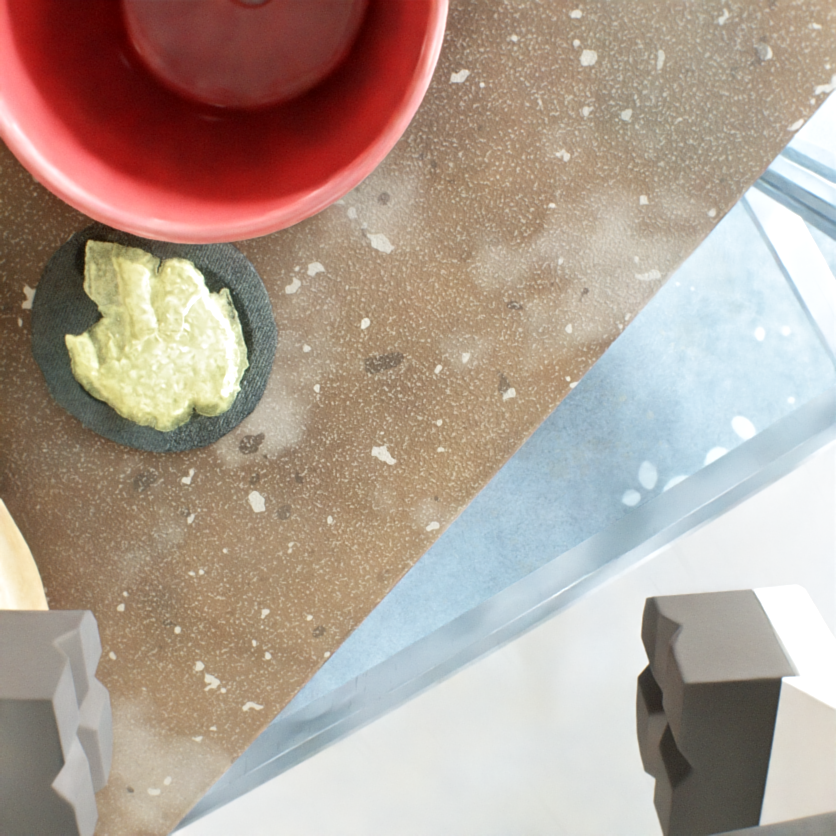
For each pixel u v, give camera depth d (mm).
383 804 604
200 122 344
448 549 1403
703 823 108
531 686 583
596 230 377
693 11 355
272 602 416
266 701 429
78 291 379
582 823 610
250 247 377
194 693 427
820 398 590
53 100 290
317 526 407
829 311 1175
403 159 369
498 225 376
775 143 369
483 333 387
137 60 347
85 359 385
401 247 378
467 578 1415
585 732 592
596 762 598
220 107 354
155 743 434
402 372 391
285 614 418
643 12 355
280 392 392
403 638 1439
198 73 351
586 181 372
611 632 574
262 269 379
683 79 362
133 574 412
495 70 360
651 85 363
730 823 108
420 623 1433
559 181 372
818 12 355
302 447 398
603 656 578
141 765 437
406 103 270
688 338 1327
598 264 380
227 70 351
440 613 1429
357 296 382
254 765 622
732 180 372
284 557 411
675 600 114
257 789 600
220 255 376
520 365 391
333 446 398
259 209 281
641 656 579
